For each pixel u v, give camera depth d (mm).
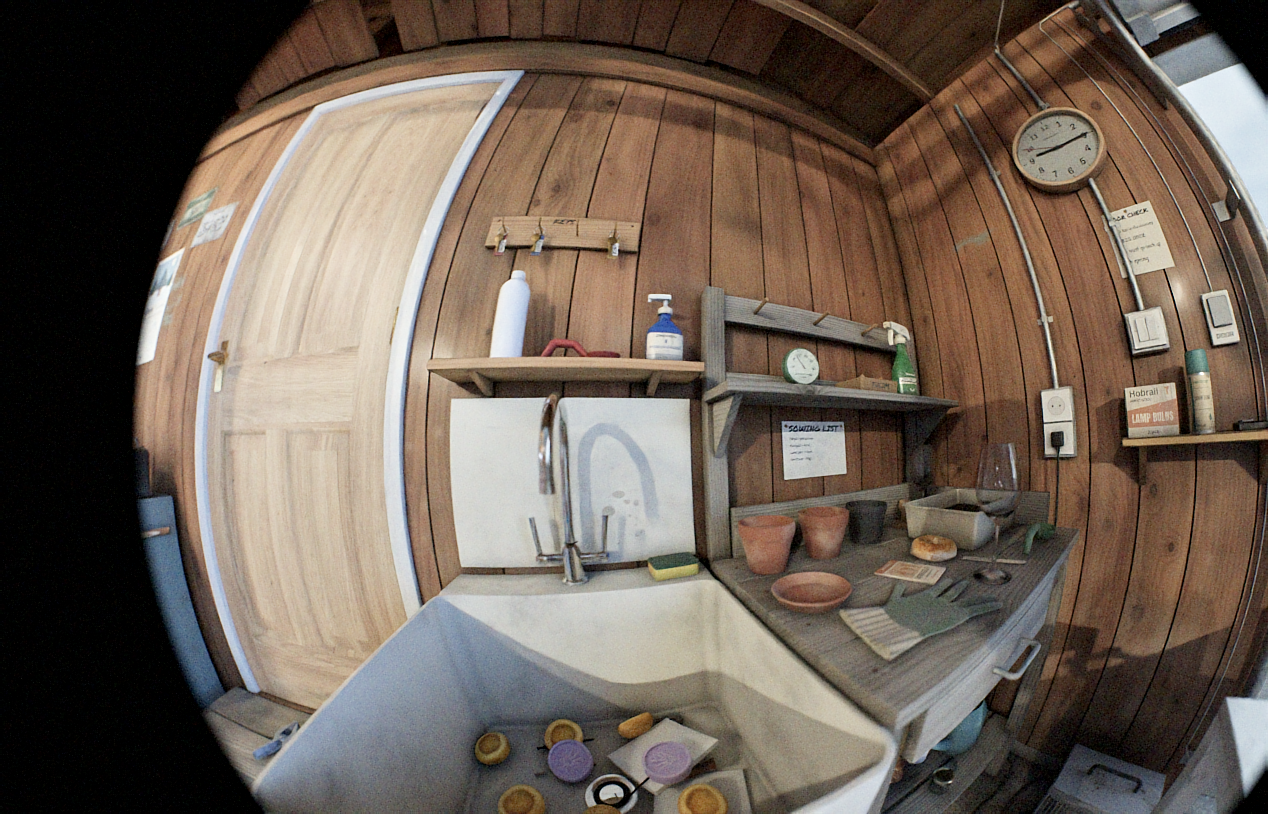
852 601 427
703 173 765
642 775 307
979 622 302
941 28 510
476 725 311
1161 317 326
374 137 295
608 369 544
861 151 1081
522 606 438
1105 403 502
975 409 880
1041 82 373
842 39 570
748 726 414
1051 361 624
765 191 853
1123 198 336
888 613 363
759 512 696
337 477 348
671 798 286
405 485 435
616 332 658
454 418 493
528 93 522
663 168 713
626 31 570
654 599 544
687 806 256
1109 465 492
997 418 808
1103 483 505
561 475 540
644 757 326
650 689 507
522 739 347
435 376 478
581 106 598
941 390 1001
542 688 419
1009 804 344
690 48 700
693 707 530
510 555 527
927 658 262
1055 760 386
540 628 444
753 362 797
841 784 207
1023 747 501
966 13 396
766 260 834
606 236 634
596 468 622
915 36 593
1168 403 314
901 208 1055
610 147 646
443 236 467
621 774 328
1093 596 481
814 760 254
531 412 569
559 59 527
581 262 624
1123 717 276
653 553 660
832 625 365
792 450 827
